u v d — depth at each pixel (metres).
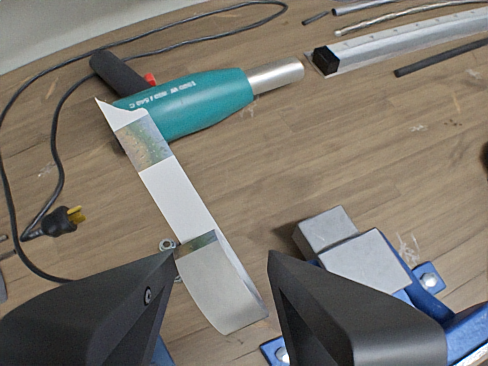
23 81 0.565
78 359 0.065
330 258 0.334
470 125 0.515
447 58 0.562
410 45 0.578
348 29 0.580
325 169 0.487
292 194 0.473
